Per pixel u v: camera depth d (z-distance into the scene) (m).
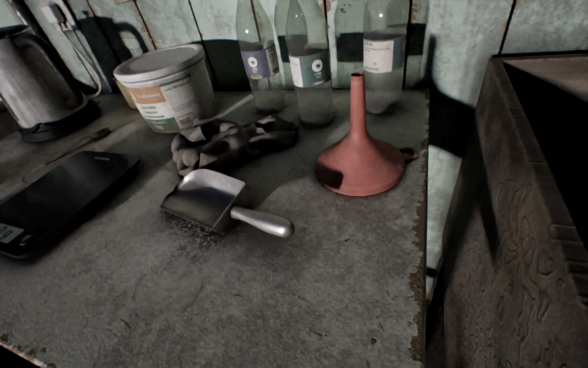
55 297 0.326
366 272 0.285
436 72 0.540
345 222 0.338
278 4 0.558
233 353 0.248
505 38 0.473
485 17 0.463
